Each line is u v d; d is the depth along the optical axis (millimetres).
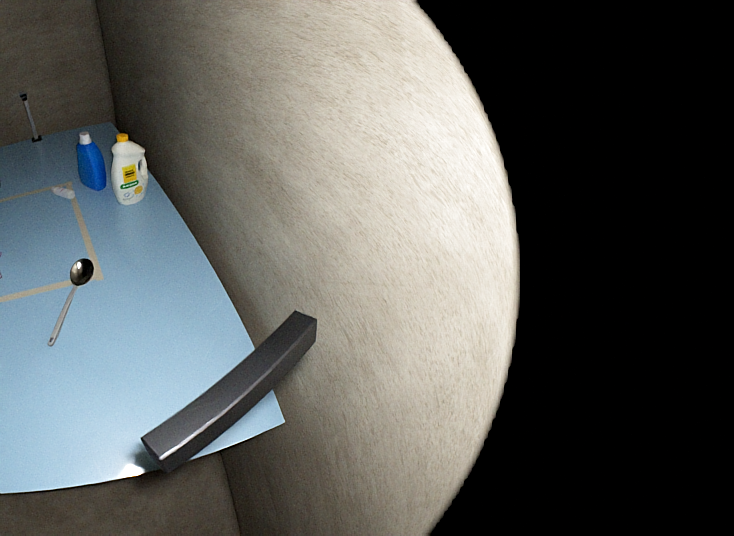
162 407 706
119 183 1110
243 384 184
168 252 1018
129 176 1091
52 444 695
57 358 851
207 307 859
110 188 1299
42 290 1013
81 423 720
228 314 829
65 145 1636
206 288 901
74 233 1157
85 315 925
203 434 172
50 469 652
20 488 627
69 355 850
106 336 867
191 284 921
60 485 621
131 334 856
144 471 610
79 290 987
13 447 703
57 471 647
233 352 754
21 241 1183
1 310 992
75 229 1170
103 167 1218
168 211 1146
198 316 847
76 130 1750
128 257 1036
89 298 961
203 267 952
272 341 203
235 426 627
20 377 832
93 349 849
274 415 613
